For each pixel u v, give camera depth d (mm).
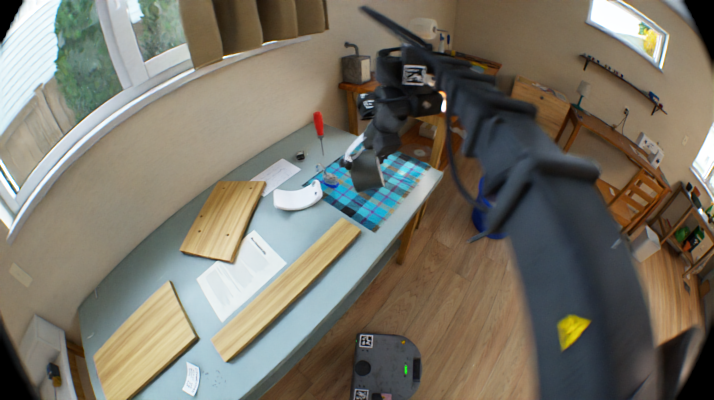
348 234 581
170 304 424
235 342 380
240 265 537
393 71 282
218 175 799
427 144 1746
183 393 276
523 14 1298
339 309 936
